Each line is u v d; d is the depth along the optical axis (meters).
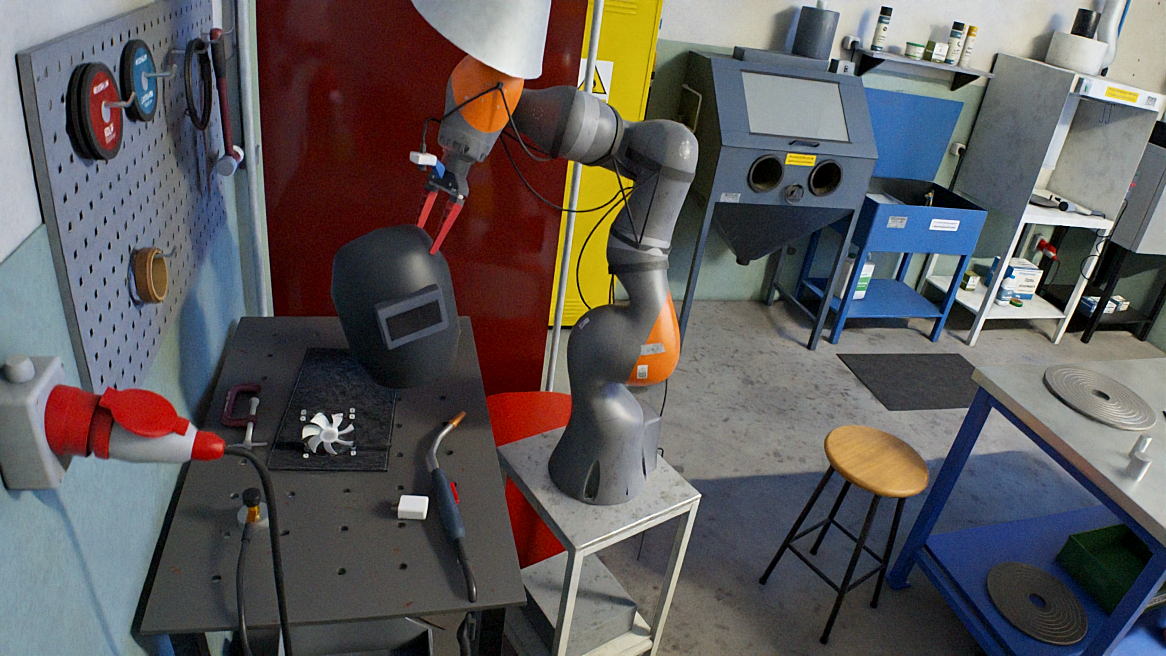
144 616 1.023
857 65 3.873
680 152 1.385
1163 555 1.511
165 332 1.206
